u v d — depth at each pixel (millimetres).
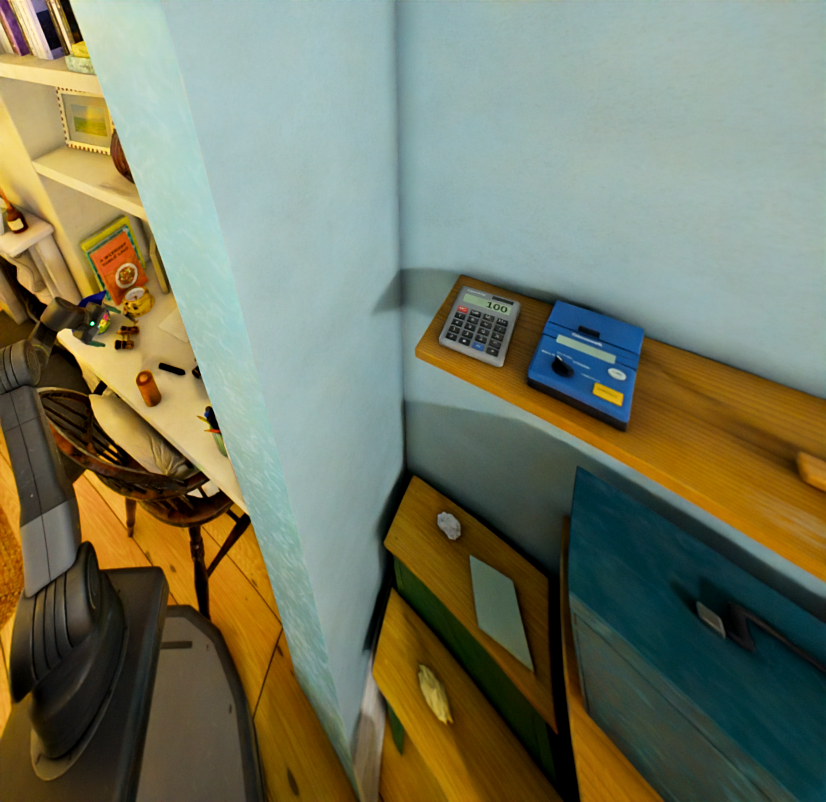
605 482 931
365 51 755
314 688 1400
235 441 951
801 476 667
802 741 787
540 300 891
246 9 535
